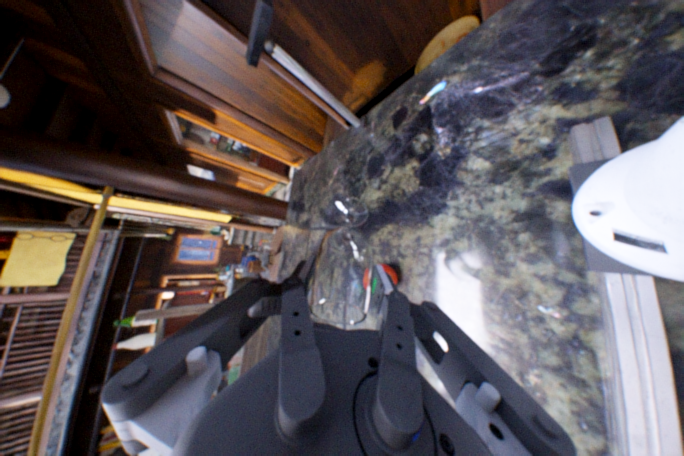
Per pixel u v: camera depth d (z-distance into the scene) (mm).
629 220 127
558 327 198
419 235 362
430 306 86
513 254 242
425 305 89
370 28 992
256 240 2683
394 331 63
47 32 1095
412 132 426
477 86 321
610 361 163
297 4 914
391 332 62
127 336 4281
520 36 277
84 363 2919
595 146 185
